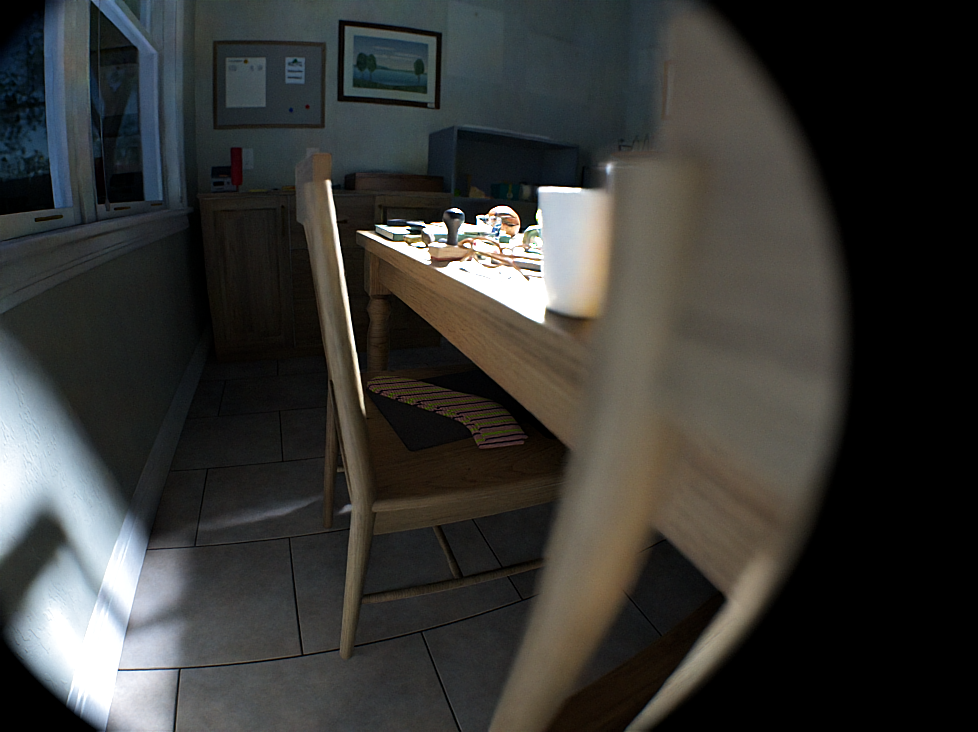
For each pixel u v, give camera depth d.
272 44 1.809
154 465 1.052
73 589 0.530
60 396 0.610
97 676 0.497
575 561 0.096
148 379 1.116
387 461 0.583
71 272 0.645
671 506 0.212
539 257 0.405
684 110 0.054
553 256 0.291
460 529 0.995
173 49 1.337
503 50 2.107
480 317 0.381
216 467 1.211
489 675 0.617
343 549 0.930
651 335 0.066
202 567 0.842
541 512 1.041
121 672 0.566
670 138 0.058
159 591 0.760
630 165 0.059
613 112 2.427
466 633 0.709
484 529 0.992
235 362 1.988
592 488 0.086
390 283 0.824
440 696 0.583
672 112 0.056
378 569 0.874
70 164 0.740
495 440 0.621
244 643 0.671
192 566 0.841
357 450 0.463
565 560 0.100
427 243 0.660
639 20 2.113
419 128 2.183
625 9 2.147
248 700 0.560
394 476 0.551
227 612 0.736
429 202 1.909
